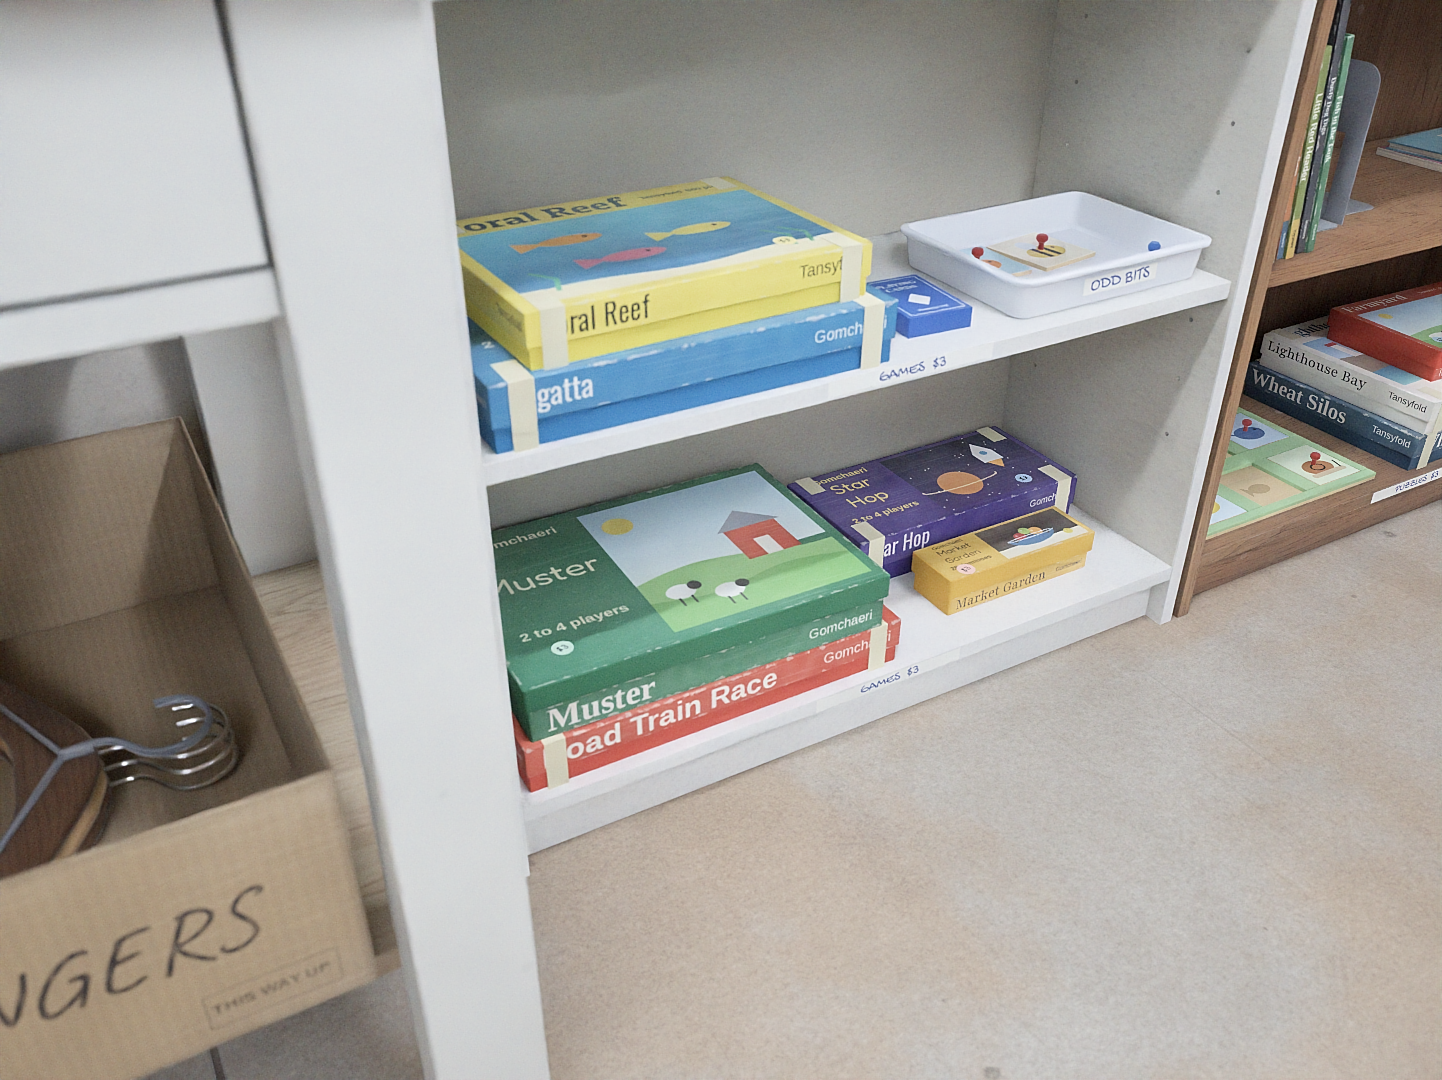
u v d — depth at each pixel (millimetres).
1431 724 1247
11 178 420
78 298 453
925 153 1291
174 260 458
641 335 910
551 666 1025
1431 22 1593
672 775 1140
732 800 1154
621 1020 951
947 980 983
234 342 979
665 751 1097
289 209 466
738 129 1170
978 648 1246
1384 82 1602
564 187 1110
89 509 975
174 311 468
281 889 651
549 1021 950
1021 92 1316
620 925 1029
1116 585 1321
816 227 1012
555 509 1268
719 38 1118
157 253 454
